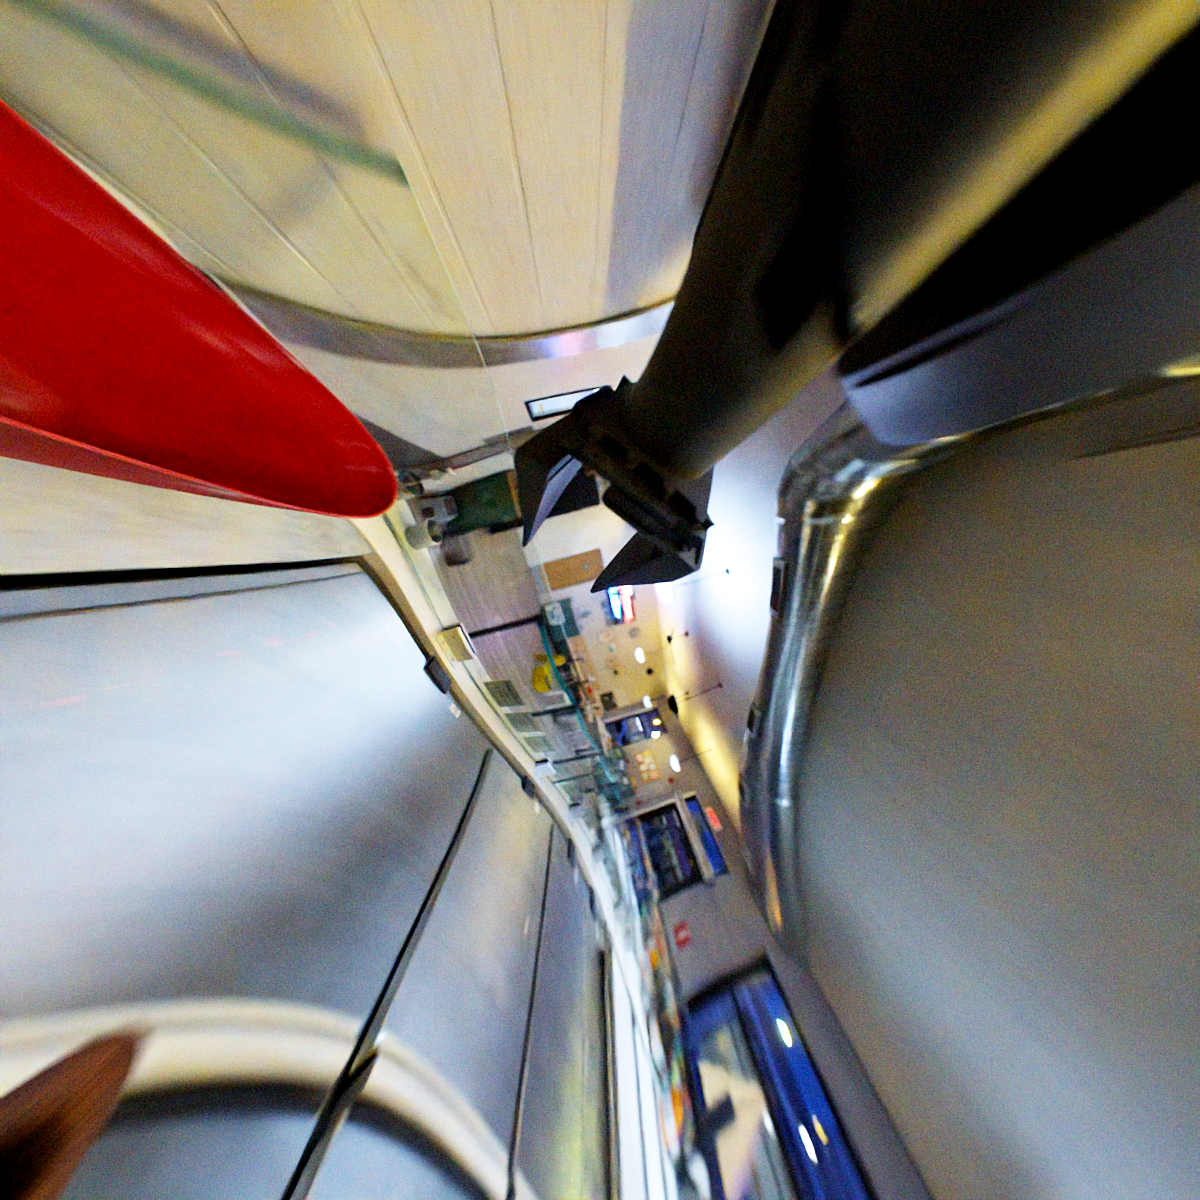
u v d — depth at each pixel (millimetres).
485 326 528
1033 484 1128
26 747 266
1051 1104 2170
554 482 119
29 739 267
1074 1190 2341
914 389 80
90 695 278
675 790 5762
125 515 302
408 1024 465
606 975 1334
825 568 1323
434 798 470
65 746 272
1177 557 1063
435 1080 514
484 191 409
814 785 2445
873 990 3129
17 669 269
